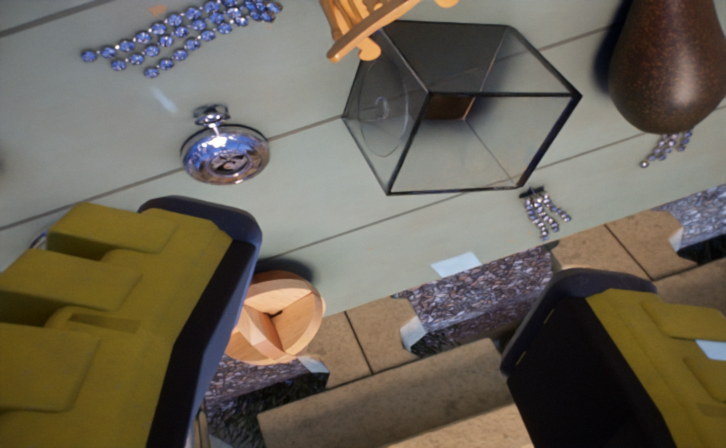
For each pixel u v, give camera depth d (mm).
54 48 324
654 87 385
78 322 60
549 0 383
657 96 386
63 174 389
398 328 662
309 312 483
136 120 372
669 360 75
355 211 492
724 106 512
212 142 384
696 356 77
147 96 361
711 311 86
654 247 660
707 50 373
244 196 446
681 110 388
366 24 247
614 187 562
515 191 528
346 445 595
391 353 646
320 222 492
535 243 602
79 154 380
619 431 70
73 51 328
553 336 86
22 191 391
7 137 358
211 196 438
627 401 70
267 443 611
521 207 549
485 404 592
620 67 397
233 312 79
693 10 368
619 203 586
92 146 378
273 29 349
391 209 502
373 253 544
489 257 600
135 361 58
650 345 77
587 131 491
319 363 679
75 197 406
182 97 368
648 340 78
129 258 70
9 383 52
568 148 501
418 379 620
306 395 2226
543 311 89
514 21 388
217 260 75
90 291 63
